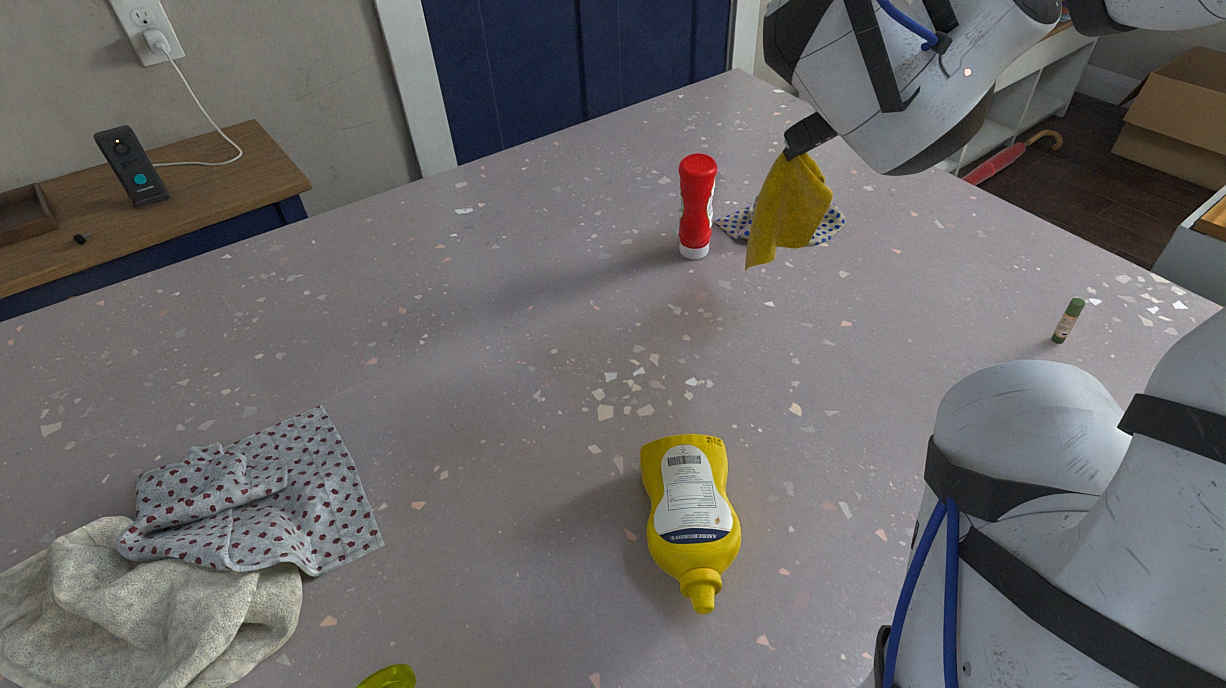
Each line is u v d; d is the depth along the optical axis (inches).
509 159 52.55
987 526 13.94
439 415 35.31
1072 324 36.56
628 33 75.01
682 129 54.97
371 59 59.92
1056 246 43.33
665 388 36.13
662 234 45.44
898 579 28.57
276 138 58.72
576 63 73.05
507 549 29.99
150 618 27.11
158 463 33.76
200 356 38.77
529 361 37.77
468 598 28.52
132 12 48.58
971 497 14.23
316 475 32.45
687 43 80.73
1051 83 115.31
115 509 32.04
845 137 22.75
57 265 43.46
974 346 37.60
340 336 39.57
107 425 35.51
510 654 26.91
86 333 40.34
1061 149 109.49
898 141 21.51
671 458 30.42
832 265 42.71
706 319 39.68
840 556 29.34
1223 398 10.24
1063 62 112.60
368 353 38.56
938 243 43.90
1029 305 39.70
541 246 44.91
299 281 43.11
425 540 30.42
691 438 30.97
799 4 20.44
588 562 29.46
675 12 77.32
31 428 35.53
